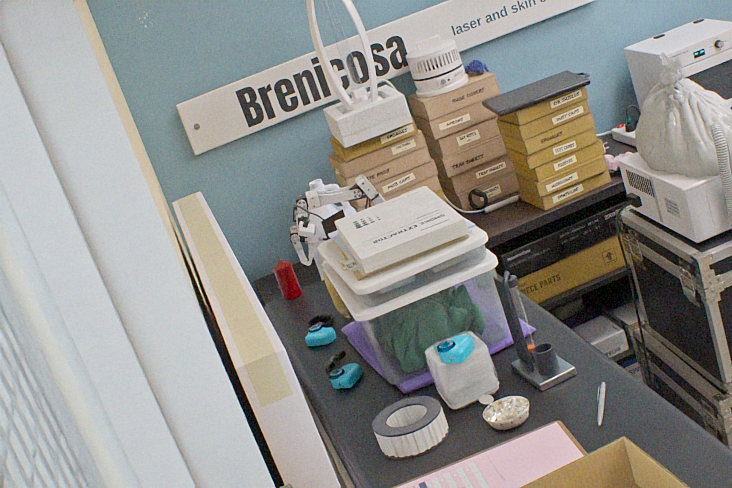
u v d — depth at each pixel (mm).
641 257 2727
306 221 2577
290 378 1553
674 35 3373
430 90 3212
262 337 1605
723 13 3551
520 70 3430
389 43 3280
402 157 3063
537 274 3154
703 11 3532
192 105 3186
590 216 3147
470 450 1826
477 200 3291
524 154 3033
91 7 3081
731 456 1552
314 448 1588
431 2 3311
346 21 3264
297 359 2434
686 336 2633
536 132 3005
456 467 1784
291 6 3215
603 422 1762
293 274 2791
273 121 3254
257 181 3317
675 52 3196
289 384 1555
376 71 3292
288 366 1548
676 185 2436
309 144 3327
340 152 3054
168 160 3238
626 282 3626
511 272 3119
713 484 1506
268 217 3351
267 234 3363
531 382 1958
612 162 3128
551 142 3025
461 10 3308
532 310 2254
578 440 1739
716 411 2521
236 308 1761
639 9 3477
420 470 1820
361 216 2293
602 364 1942
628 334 3336
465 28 3325
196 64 3190
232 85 3200
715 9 3541
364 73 3284
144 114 3189
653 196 2589
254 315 1703
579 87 2969
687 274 2466
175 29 3152
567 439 1746
